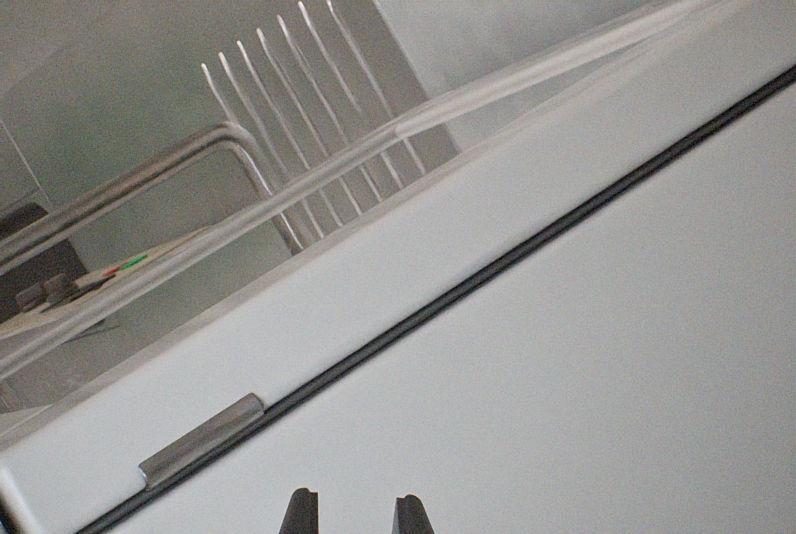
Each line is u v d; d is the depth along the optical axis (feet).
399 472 1.953
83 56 5.037
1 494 1.809
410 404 1.966
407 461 1.957
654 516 2.061
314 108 4.121
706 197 2.133
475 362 2.000
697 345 2.107
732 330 2.127
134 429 1.851
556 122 2.072
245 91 4.354
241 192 4.663
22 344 3.157
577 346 2.049
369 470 1.940
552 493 2.017
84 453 1.829
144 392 1.859
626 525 2.047
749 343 2.133
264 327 1.914
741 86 2.169
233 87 4.394
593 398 2.049
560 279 2.050
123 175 3.266
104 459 1.836
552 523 2.013
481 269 2.031
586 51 2.778
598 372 2.055
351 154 3.346
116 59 4.867
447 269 2.000
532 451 2.014
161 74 4.687
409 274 1.982
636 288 2.085
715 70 2.157
